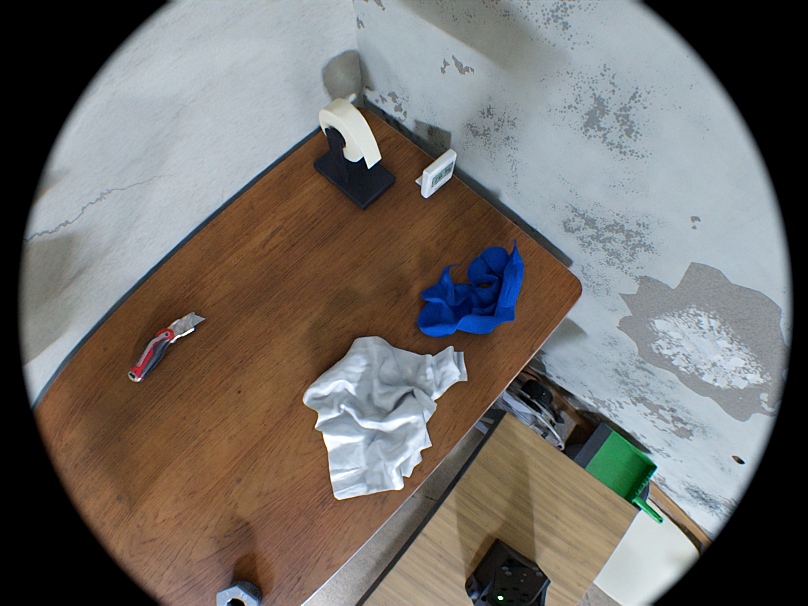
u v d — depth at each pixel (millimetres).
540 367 1167
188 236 623
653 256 474
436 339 568
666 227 421
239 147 570
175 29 346
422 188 613
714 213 353
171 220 564
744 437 568
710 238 380
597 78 346
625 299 590
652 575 1118
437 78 526
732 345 460
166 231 572
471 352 564
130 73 343
